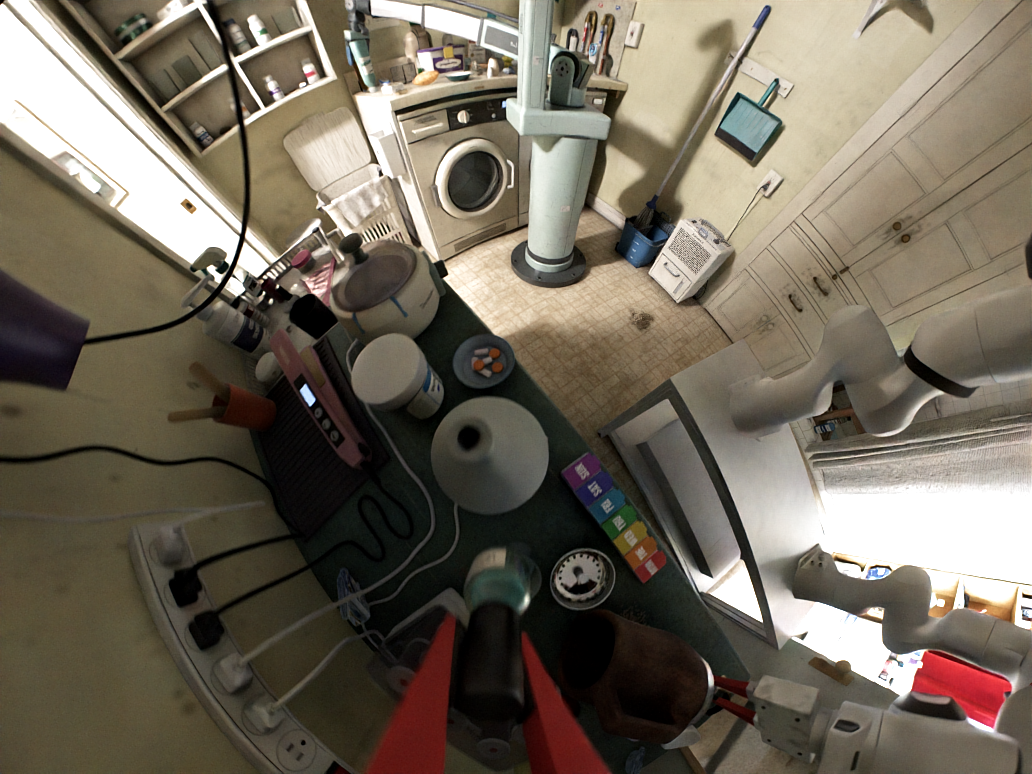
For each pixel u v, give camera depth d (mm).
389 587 261
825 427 1108
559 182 631
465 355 288
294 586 214
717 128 407
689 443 943
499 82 326
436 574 271
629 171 906
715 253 832
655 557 276
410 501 275
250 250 437
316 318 270
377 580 260
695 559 999
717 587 1172
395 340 199
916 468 576
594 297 1234
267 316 318
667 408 1055
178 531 76
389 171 511
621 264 1287
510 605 80
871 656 589
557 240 951
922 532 592
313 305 279
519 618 79
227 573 134
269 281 267
